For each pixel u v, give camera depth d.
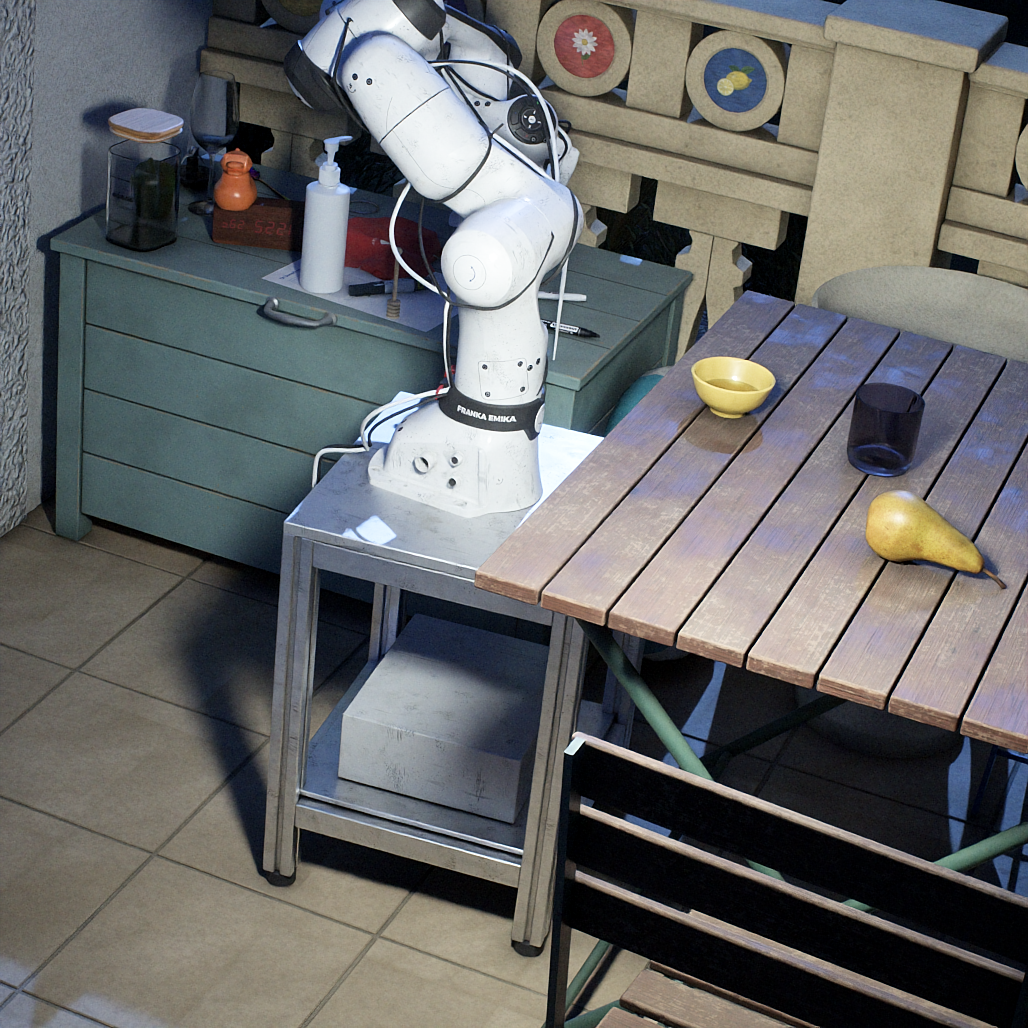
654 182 6.407
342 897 3.087
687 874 1.933
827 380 2.913
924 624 2.392
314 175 4.039
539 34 3.753
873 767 3.494
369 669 3.335
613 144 3.743
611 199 3.827
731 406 2.754
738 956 1.953
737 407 2.755
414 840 2.991
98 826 3.168
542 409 2.906
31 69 3.525
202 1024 2.831
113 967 2.908
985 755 3.552
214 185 3.881
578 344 3.444
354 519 2.865
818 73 3.591
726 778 3.430
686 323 3.868
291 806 3.026
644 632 2.343
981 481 2.704
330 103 2.864
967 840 3.346
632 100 3.735
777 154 3.660
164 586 3.755
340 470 2.976
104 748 3.334
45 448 3.918
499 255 2.708
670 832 3.176
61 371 3.723
